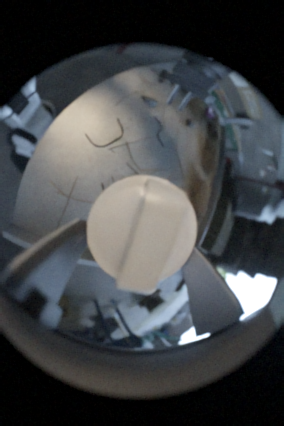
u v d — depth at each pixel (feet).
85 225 0.193
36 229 0.461
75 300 3.533
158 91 0.495
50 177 0.439
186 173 1.042
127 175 0.711
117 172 0.666
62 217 0.556
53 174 0.444
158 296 6.425
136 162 0.711
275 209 5.064
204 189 1.063
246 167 5.113
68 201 0.548
